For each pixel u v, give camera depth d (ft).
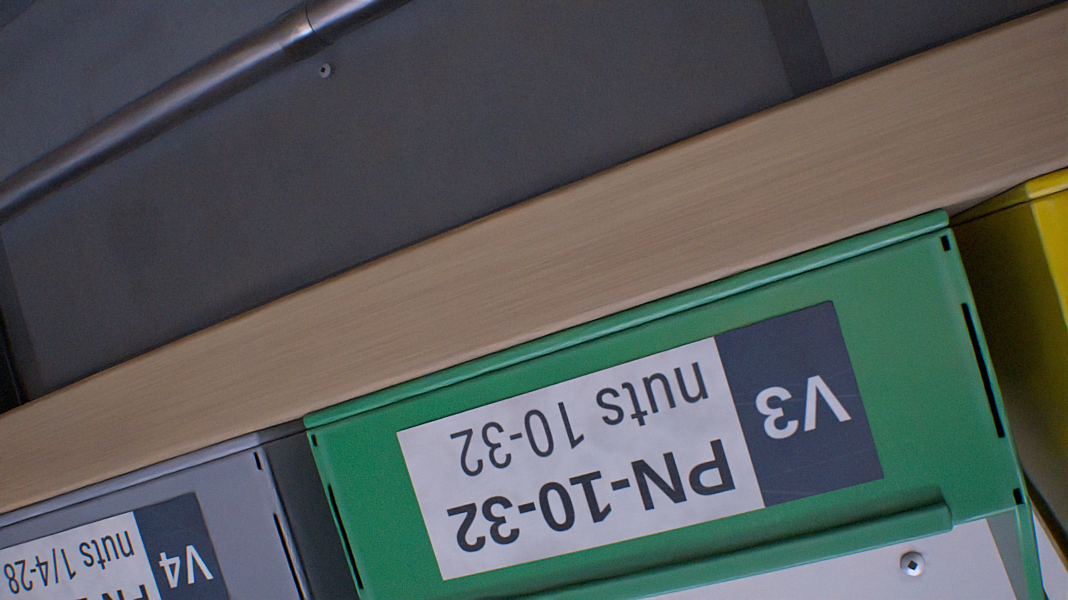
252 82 1.230
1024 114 0.364
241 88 1.238
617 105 1.096
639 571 0.447
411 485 0.491
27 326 1.499
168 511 0.555
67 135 1.417
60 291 1.460
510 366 0.464
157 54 1.333
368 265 0.485
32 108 1.440
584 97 1.109
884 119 0.385
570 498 0.458
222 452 0.535
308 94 1.246
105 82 1.376
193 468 0.546
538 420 0.459
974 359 0.384
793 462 0.417
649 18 1.069
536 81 1.128
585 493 0.455
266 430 0.535
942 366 0.389
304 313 0.501
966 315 0.384
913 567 0.929
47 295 1.472
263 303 1.317
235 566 0.542
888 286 0.394
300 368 0.506
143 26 1.337
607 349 0.443
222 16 1.283
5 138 1.471
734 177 0.411
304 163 1.261
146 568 0.568
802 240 0.404
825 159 0.396
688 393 0.431
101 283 1.424
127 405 0.557
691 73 1.060
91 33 1.377
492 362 0.466
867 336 0.400
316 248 1.270
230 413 0.528
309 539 0.541
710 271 0.420
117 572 0.578
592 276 0.440
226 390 0.527
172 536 0.556
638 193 0.428
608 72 1.095
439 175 1.190
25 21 1.427
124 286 1.406
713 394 0.426
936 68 0.375
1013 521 0.394
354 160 1.232
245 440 0.528
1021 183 0.388
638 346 0.438
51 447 0.586
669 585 0.439
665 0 1.060
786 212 0.405
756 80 1.035
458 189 1.183
